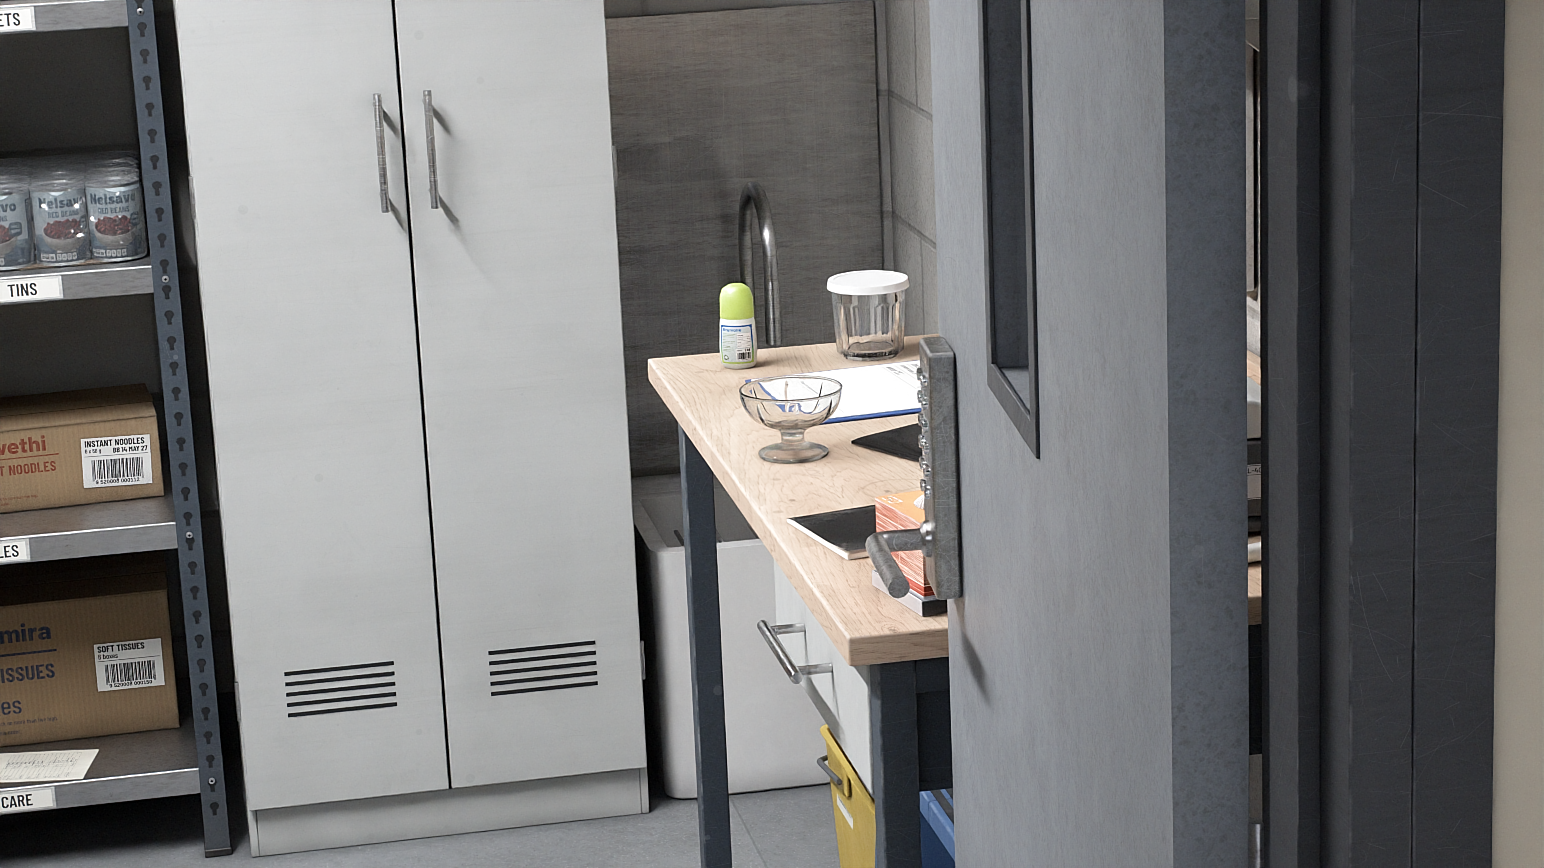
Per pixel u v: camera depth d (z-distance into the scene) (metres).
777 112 5.137
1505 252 1.624
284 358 4.578
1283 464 1.683
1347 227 1.597
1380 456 1.625
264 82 4.478
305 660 4.693
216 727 4.733
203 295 4.535
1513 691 1.685
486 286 4.609
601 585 4.752
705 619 3.900
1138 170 1.791
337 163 4.525
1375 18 1.568
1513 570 1.668
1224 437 1.759
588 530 4.727
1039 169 2.124
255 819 4.756
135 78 4.482
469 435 4.658
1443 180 1.595
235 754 5.207
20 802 4.706
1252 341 3.514
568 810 4.847
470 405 4.647
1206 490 1.765
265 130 4.494
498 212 4.586
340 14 4.475
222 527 4.641
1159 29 1.710
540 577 4.731
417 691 4.737
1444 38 1.577
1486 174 1.599
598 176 4.601
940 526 2.625
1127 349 1.857
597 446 4.699
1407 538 1.639
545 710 4.783
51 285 4.532
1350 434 1.620
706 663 3.915
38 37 4.894
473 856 4.736
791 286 5.211
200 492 5.114
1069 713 2.144
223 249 4.524
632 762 4.829
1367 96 1.577
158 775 4.738
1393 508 1.633
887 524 2.900
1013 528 2.340
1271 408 1.694
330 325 4.579
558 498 4.707
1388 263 1.600
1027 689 2.323
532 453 4.682
